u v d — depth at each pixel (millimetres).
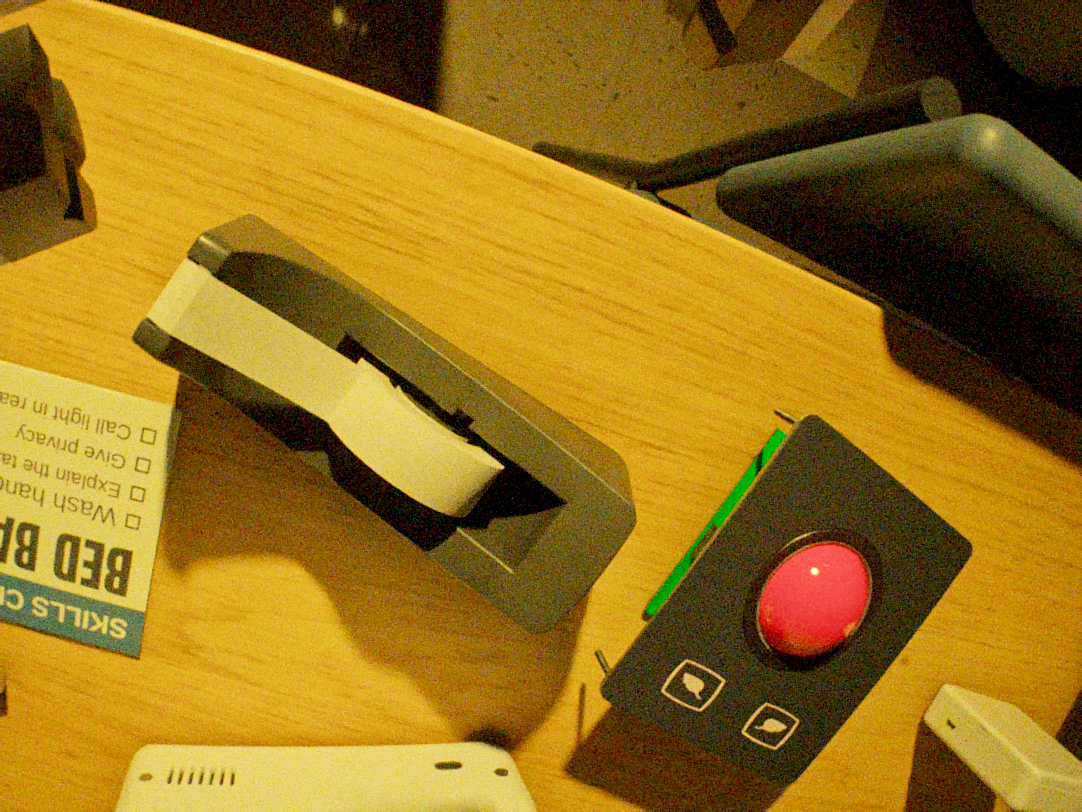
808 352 330
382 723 338
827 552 302
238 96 270
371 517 315
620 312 313
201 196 276
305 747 328
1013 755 328
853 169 330
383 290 295
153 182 272
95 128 263
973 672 393
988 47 1065
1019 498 371
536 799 361
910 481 355
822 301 326
